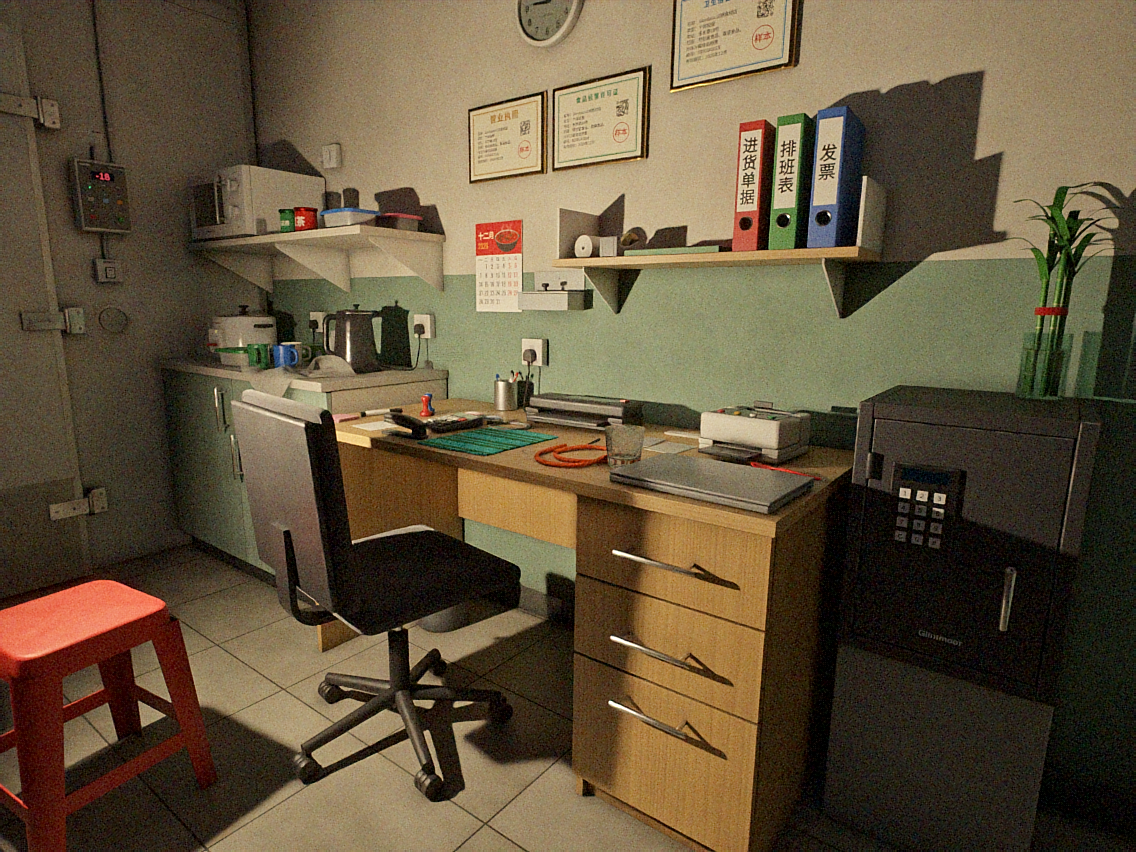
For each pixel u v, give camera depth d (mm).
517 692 1875
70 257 2512
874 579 1278
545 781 1526
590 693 1393
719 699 1202
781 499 1140
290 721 1736
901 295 1498
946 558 1189
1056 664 1114
